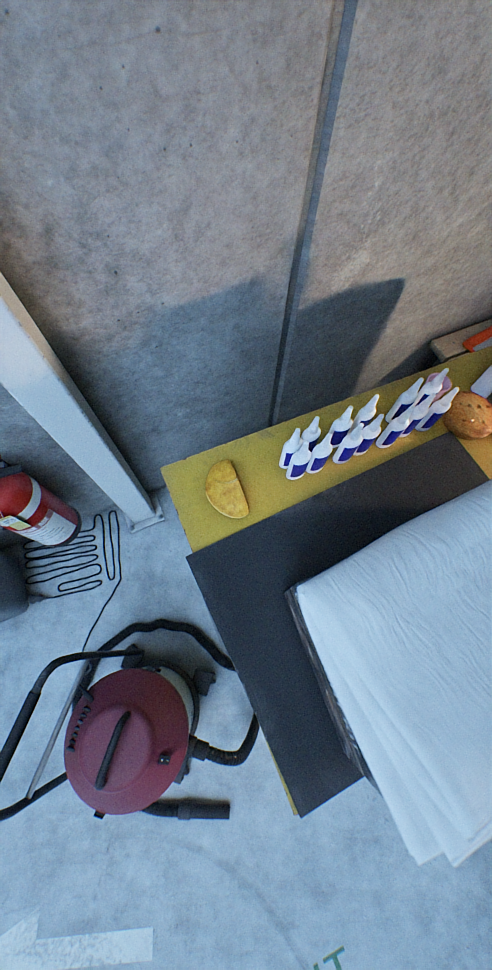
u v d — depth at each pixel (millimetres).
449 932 1127
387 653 371
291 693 562
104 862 1170
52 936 1111
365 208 788
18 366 649
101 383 925
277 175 656
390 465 706
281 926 1124
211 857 1176
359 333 1187
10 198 537
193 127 550
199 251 720
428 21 558
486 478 699
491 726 356
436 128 704
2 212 548
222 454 714
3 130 478
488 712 360
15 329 587
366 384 1537
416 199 822
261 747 1283
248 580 623
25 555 1512
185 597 1463
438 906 1147
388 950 1111
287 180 670
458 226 948
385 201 793
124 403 1028
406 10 537
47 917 1125
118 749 867
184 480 693
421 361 1554
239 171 625
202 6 455
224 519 667
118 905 1136
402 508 674
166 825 1203
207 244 714
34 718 1305
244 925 1124
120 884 1152
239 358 1057
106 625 1420
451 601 398
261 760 1269
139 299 759
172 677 1154
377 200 783
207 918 1128
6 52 427
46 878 1156
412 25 555
